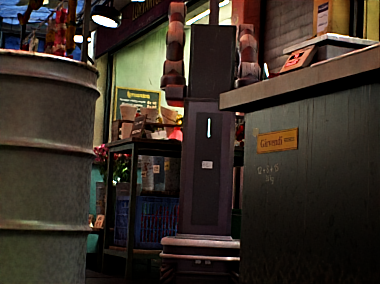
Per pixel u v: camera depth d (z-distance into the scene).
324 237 2.495
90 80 2.753
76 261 2.662
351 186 2.381
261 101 2.893
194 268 3.529
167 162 4.832
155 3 7.514
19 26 9.447
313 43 2.679
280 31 5.524
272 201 2.833
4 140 2.503
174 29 3.907
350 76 2.330
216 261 3.532
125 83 9.606
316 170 2.574
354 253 2.336
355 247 2.334
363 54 2.264
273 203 2.825
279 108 2.845
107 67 9.519
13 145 2.498
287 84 2.667
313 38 2.683
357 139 2.373
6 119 2.516
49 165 2.567
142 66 9.712
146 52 9.749
